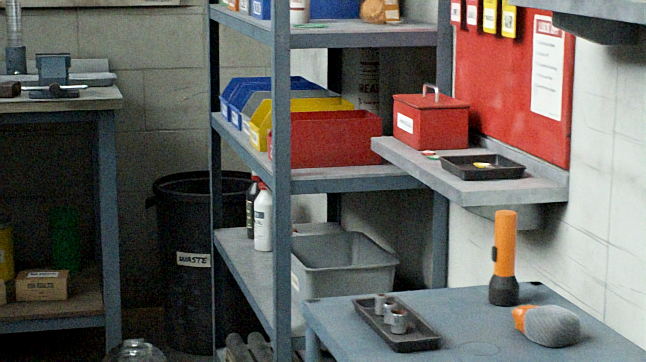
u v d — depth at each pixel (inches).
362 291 106.70
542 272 85.09
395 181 102.33
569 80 78.45
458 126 93.04
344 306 72.80
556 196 79.95
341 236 117.49
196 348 152.75
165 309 155.28
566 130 79.16
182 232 149.45
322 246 117.08
